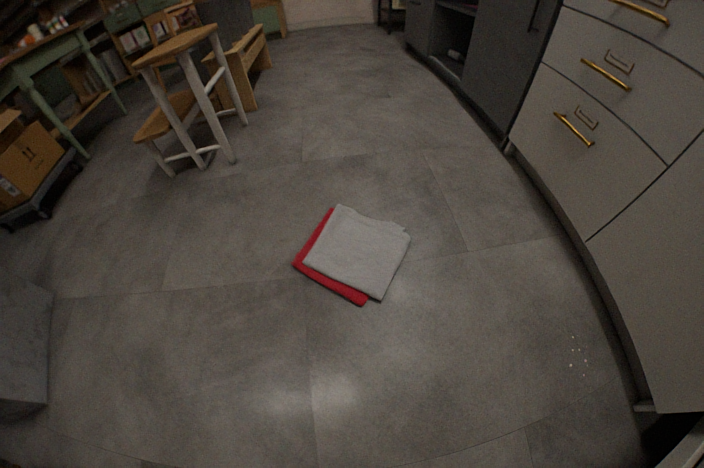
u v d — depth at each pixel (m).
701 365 0.190
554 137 0.573
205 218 0.739
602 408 0.360
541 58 0.540
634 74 0.281
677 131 0.230
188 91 0.844
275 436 0.408
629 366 0.396
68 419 0.365
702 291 0.210
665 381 0.262
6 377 0.282
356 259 0.613
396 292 0.578
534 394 0.414
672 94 0.217
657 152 0.283
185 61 0.524
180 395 0.446
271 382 0.472
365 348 0.509
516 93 0.681
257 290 0.595
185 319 0.552
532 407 0.399
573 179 0.536
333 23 2.294
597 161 0.445
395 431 0.409
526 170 0.797
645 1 0.186
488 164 0.823
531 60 0.565
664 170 0.276
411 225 0.684
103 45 1.741
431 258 0.623
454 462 0.362
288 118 1.051
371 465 0.373
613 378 0.391
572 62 0.428
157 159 0.776
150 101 1.500
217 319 0.553
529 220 0.675
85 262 0.664
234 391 0.459
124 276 0.627
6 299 0.375
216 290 0.597
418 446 0.388
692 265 0.233
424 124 0.974
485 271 0.592
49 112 0.764
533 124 0.646
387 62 1.448
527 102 0.644
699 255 0.218
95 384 0.435
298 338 0.526
